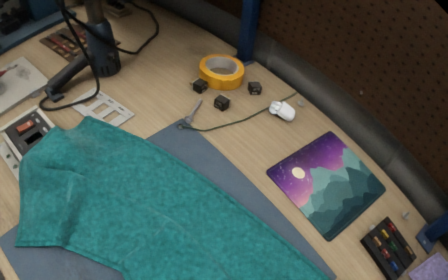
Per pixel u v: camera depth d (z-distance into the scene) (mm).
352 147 696
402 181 657
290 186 668
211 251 630
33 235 657
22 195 670
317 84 701
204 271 607
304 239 631
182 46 826
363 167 676
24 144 677
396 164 644
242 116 732
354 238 629
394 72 464
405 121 522
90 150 688
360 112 645
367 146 695
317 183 667
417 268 593
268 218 648
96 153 697
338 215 643
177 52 817
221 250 630
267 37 716
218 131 721
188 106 748
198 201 662
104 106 764
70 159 655
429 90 416
